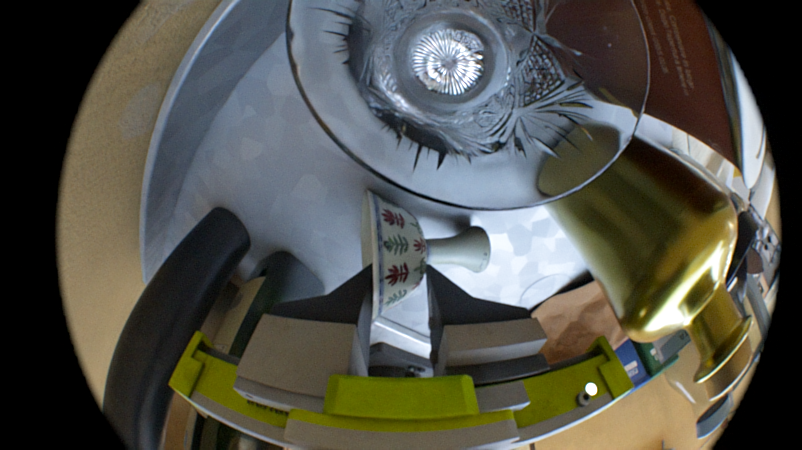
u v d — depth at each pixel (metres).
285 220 0.168
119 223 0.079
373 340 0.263
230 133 0.119
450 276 0.204
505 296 0.224
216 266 0.132
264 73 0.097
